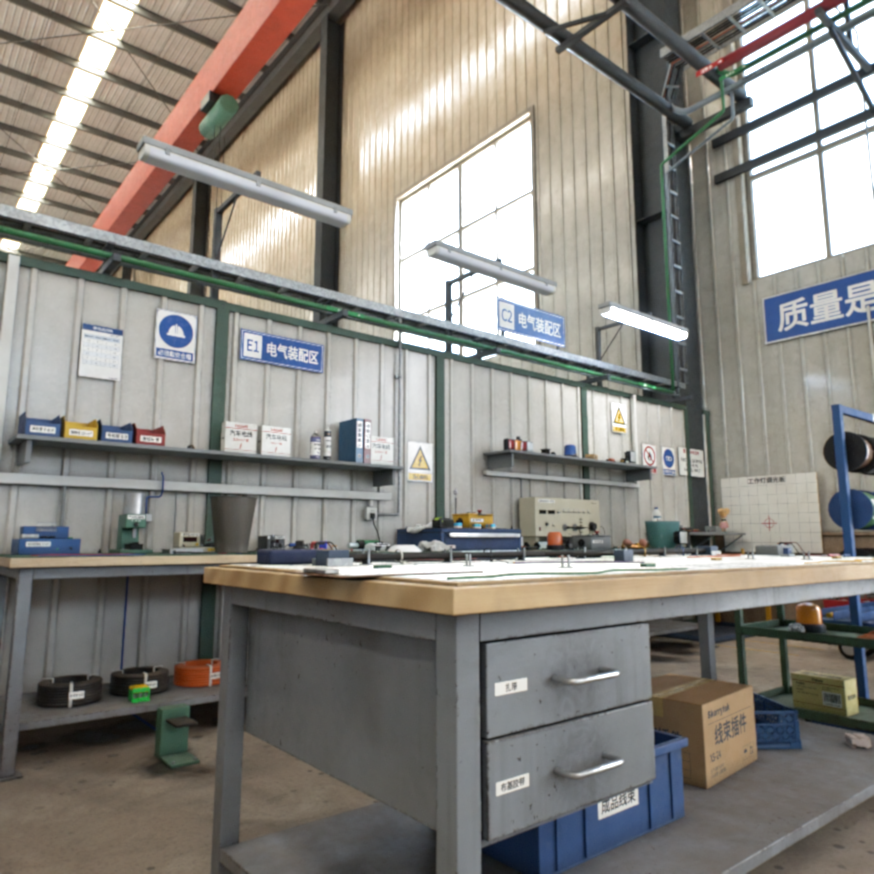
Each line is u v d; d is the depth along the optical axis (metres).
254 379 4.364
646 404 7.112
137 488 3.782
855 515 3.471
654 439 7.142
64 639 3.525
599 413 6.601
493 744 1.080
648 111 8.596
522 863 1.514
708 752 2.051
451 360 5.440
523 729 1.125
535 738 1.139
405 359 5.148
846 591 1.993
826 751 2.391
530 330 6.120
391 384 5.052
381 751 1.260
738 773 2.163
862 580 2.076
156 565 3.093
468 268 4.976
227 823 1.654
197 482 4.055
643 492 6.905
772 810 1.868
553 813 1.144
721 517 7.257
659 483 7.104
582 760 1.204
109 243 3.832
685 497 7.385
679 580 1.387
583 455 6.339
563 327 6.422
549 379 6.163
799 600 1.798
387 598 1.137
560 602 1.155
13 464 3.464
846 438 3.538
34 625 3.449
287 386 4.507
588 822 1.588
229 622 1.718
